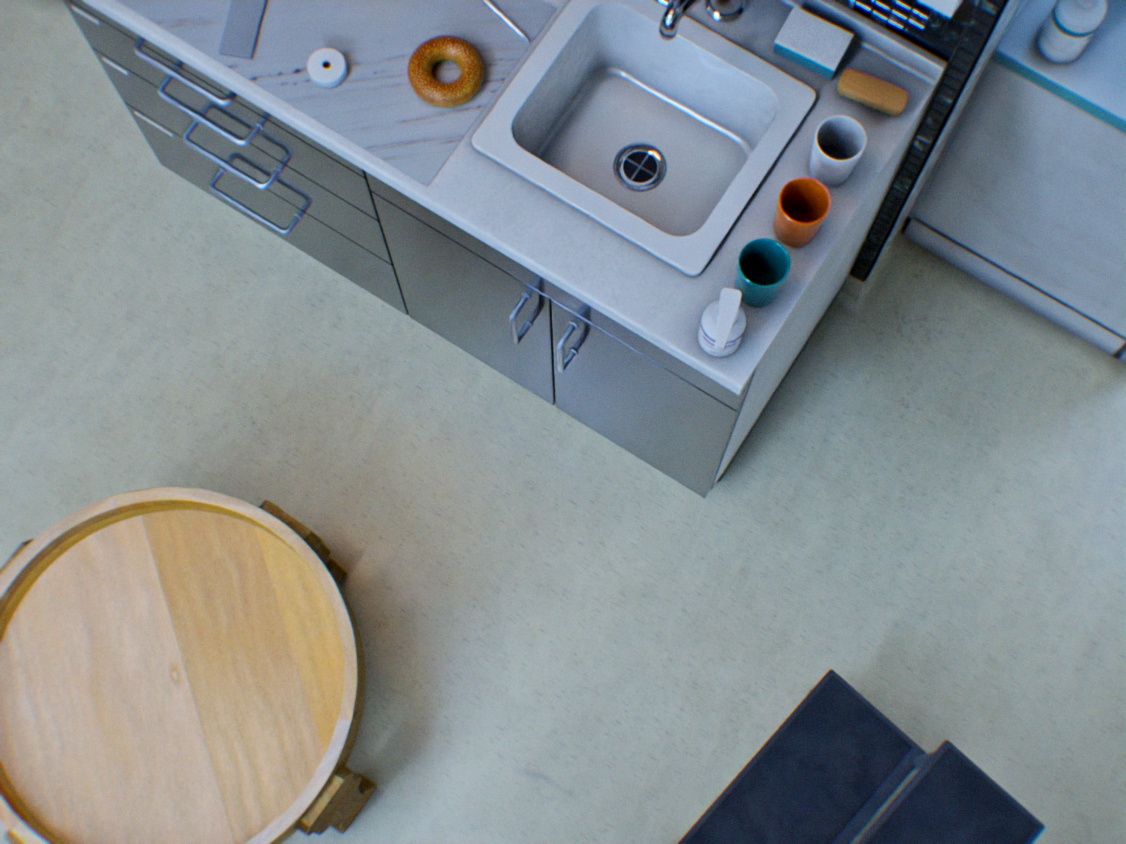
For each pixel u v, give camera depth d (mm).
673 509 2875
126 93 2641
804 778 2557
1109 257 2655
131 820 2407
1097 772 2749
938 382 2942
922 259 3009
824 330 2970
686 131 2292
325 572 2434
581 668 2796
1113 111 2304
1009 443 2911
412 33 2168
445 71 2152
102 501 2464
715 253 2081
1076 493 2885
